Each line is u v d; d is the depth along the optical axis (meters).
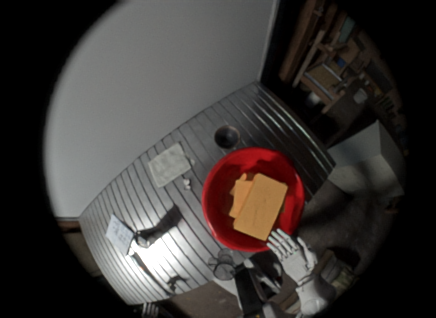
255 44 0.475
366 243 0.884
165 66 0.337
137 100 0.363
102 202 0.511
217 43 0.376
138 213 0.508
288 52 0.870
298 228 1.098
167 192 0.553
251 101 0.699
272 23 0.375
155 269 0.415
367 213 1.049
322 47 0.718
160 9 0.171
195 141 0.624
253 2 0.265
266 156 0.488
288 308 0.643
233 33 0.368
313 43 0.806
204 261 0.454
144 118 0.448
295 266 0.226
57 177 0.222
